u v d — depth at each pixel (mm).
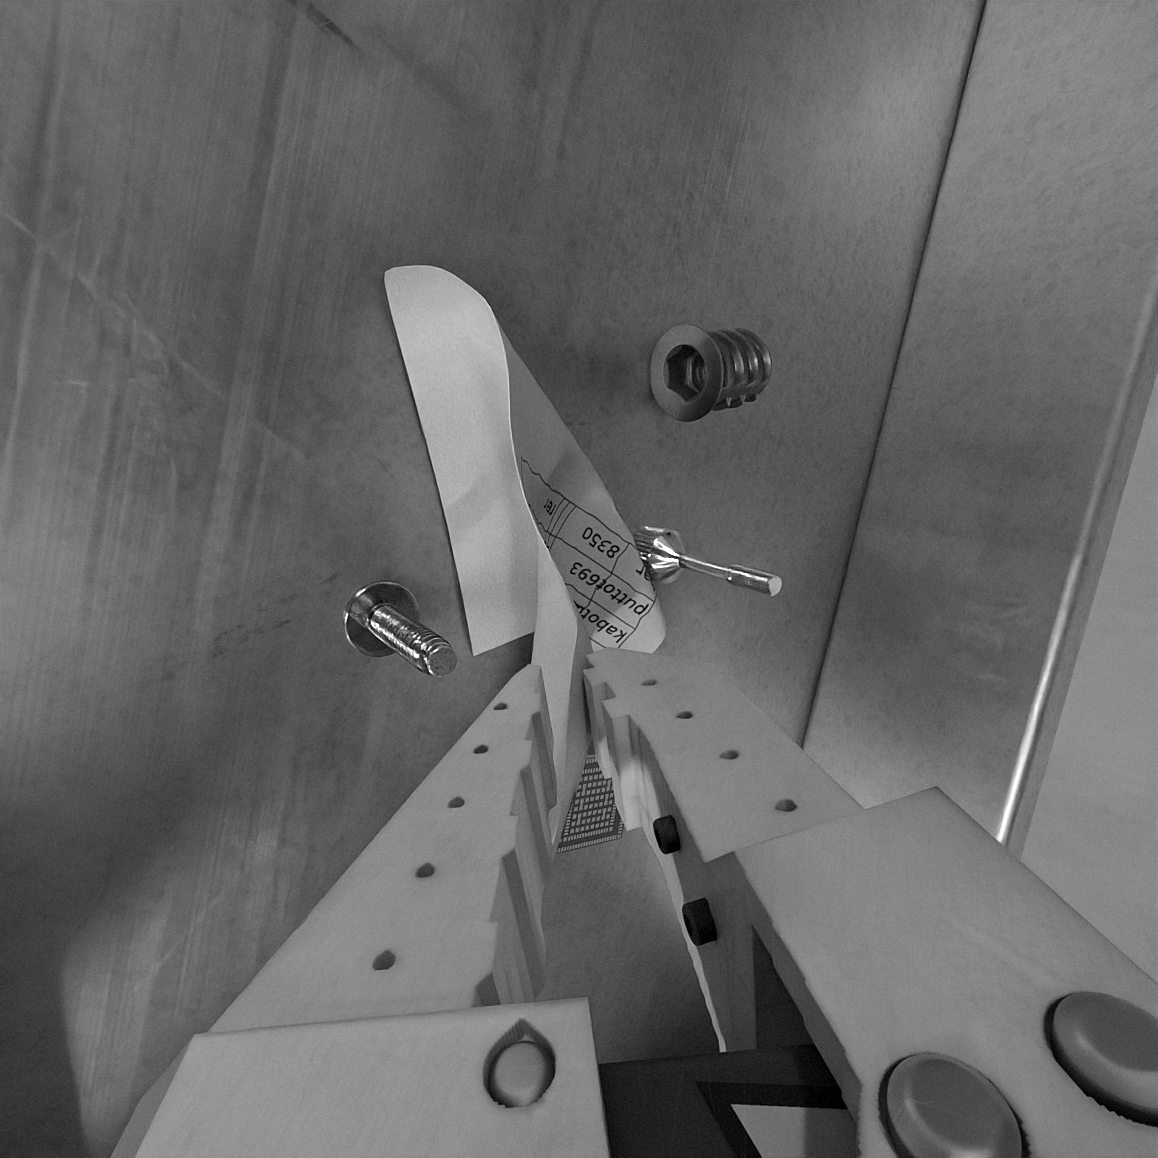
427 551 131
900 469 198
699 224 153
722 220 156
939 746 180
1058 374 169
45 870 105
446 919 61
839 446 197
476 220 124
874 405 202
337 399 116
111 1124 118
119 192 95
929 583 188
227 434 108
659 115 142
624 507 156
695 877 67
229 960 124
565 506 138
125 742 108
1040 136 179
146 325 99
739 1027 59
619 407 150
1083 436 163
